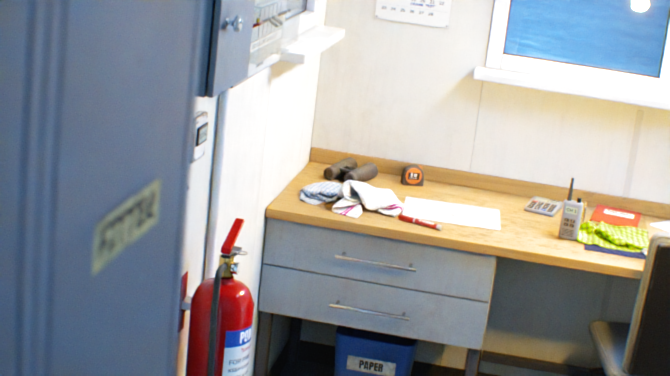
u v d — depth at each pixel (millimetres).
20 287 645
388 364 3672
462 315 3391
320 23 3798
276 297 3490
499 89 3810
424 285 3391
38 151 639
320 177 3799
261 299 3501
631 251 3389
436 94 3855
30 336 667
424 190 3791
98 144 730
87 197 726
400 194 3712
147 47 793
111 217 771
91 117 711
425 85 3855
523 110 3812
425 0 3781
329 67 3902
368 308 3442
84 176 715
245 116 2995
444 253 3356
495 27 3756
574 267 3269
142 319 880
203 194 2712
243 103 2952
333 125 3949
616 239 3429
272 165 3417
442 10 3778
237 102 2890
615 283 3892
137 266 849
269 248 3456
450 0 3765
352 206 3470
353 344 3675
